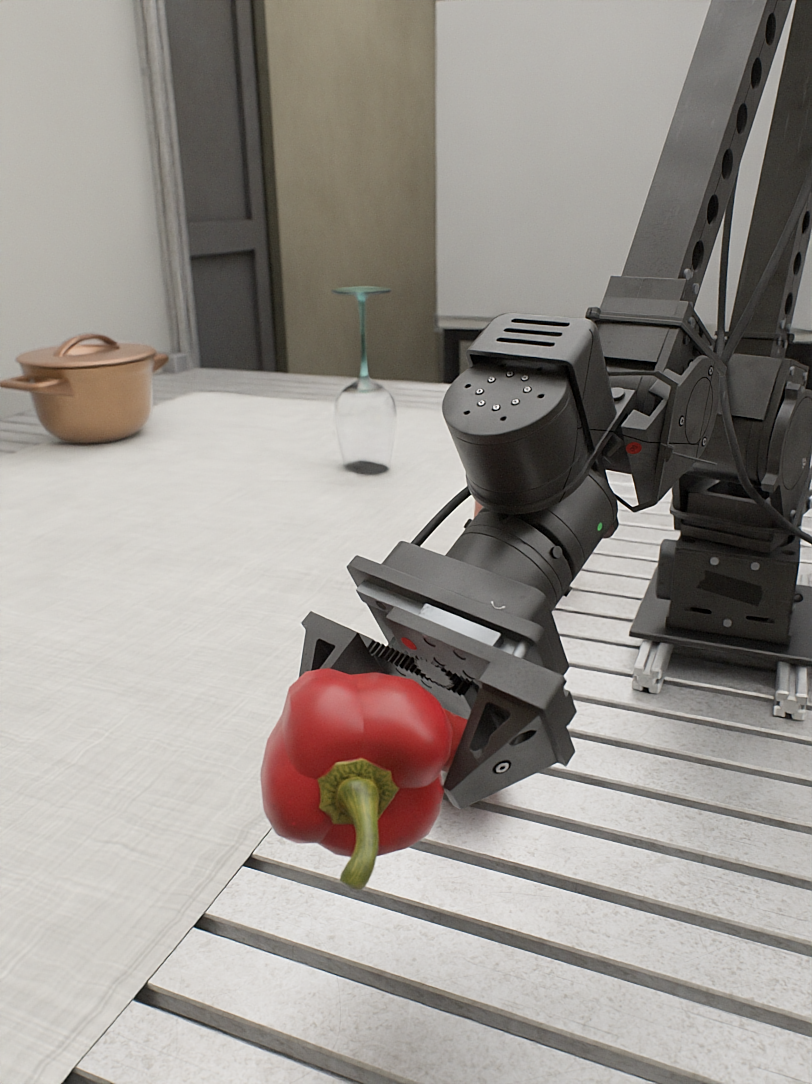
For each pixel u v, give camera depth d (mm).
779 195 616
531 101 2072
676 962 433
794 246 613
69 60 1549
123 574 881
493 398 397
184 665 709
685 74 1936
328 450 1292
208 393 1673
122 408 1310
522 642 370
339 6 2579
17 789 565
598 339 398
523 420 380
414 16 3042
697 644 681
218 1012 412
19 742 613
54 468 1228
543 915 462
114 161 1677
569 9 1980
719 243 2020
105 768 584
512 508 410
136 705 655
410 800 348
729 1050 389
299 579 858
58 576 875
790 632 673
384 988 432
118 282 1726
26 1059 389
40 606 816
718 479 658
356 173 2799
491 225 2200
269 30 2276
